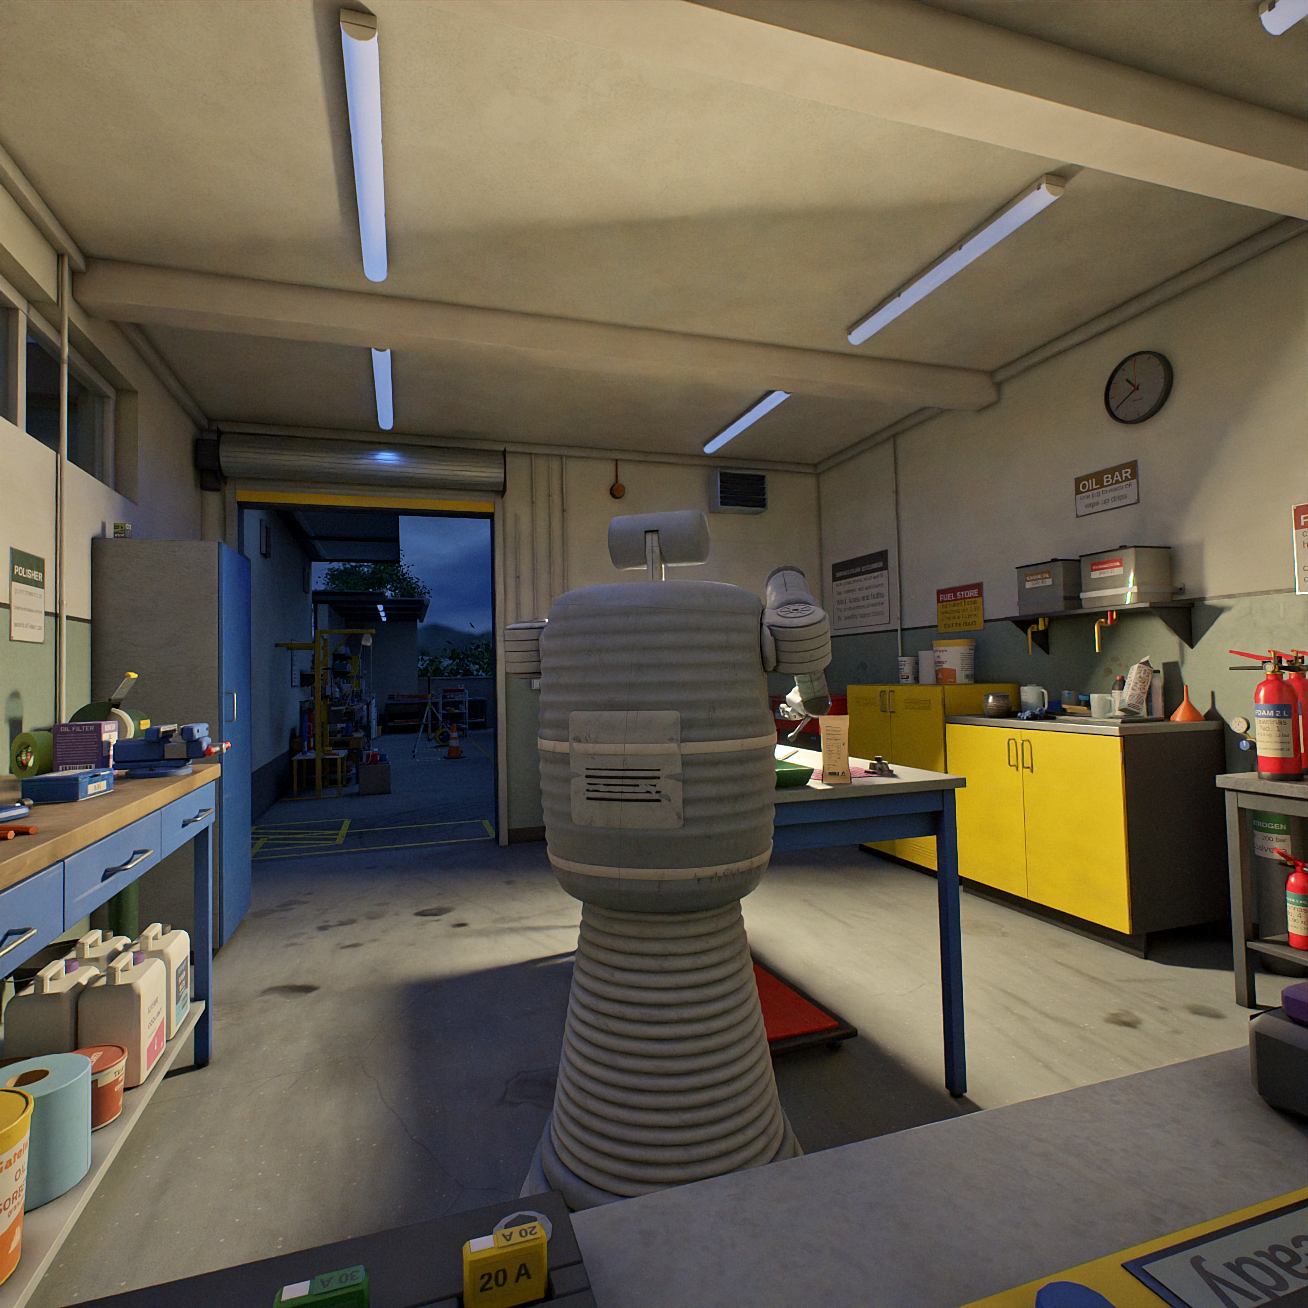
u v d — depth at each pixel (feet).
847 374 12.984
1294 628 9.399
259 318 10.154
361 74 6.476
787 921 11.367
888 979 9.158
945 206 8.902
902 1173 1.209
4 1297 3.862
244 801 11.679
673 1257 1.046
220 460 14.796
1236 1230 0.937
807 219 9.095
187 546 10.325
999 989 8.801
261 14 6.135
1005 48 6.435
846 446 18.372
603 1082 4.524
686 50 5.950
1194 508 10.573
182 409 14.228
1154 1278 0.867
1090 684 12.198
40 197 8.334
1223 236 9.668
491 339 11.098
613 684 4.434
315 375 13.377
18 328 8.781
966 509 14.839
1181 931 10.556
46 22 6.162
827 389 13.201
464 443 17.089
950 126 6.854
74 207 8.543
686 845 4.368
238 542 15.751
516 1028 8.106
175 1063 7.526
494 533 17.299
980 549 14.491
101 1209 5.447
